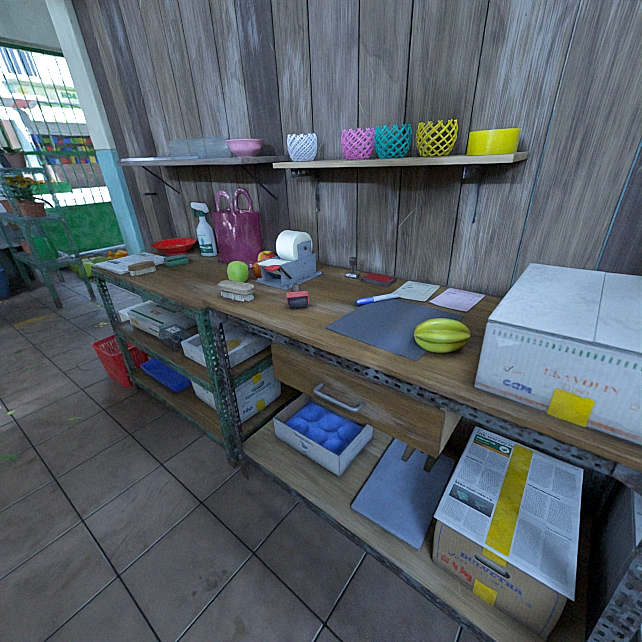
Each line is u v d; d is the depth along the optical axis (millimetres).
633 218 744
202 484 1377
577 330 501
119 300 3246
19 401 1923
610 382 475
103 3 1587
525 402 560
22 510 1323
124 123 1856
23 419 1787
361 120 1031
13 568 1141
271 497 1310
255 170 1380
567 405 520
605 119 717
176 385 1684
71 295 3418
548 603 746
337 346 757
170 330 1519
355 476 1191
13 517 1300
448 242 1002
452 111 876
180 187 1760
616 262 787
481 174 877
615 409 484
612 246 781
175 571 1099
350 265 1156
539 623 785
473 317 857
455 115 875
